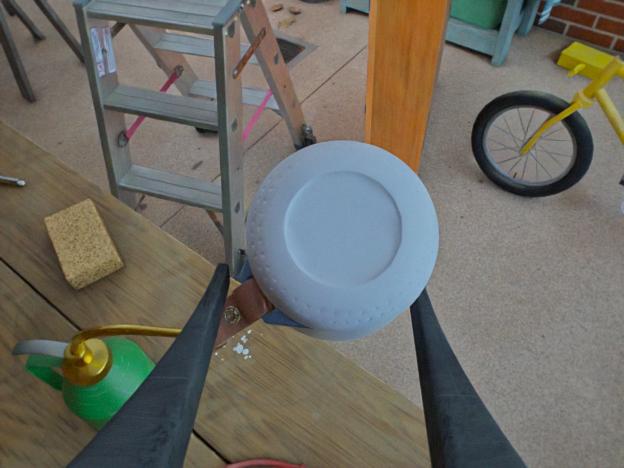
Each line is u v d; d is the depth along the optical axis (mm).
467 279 1564
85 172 1947
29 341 403
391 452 457
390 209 128
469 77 2171
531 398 1333
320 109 2097
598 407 1310
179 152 1986
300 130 1851
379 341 1455
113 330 345
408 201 129
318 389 495
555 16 2268
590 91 1384
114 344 444
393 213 128
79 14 1223
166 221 1779
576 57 2118
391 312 130
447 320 1483
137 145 2025
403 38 1372
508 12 2006
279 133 2021
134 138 2052
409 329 1473
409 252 127
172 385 123
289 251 127
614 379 1351
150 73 2320
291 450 462
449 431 116
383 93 1541
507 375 1374
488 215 1711
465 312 1496
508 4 1984
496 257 1607
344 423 474
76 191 678
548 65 2191
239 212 1462
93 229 598
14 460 471
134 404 118
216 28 1127
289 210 129
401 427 469
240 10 1174
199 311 145
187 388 123
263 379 505
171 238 620
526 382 1360
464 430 116
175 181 1490
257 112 1501
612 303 1487
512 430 1287
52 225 606
